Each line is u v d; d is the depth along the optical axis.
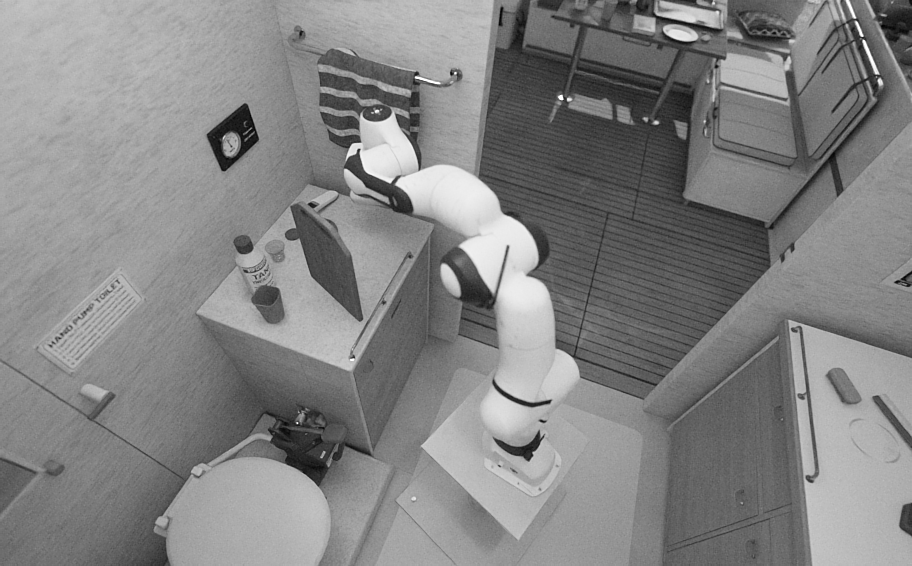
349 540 1.574
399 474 1.810
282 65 1.279
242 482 1.308
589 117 3.416
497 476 1.220
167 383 1.244
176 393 1.292
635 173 3.064
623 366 2.182
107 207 0.919
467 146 1.305
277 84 1.284
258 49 1.173
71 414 0.991
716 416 1.601
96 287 0.952
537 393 0.915
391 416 1.946
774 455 1.217
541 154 3.103
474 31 1.058
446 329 2.102
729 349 1.566
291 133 1.416
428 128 1.304
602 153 3.165
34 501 0.972
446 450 1.251
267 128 1.303
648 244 2.679
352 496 1.657
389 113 1.047
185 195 1.098
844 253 1.160
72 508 1.073
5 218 0.755
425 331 2.025
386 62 1.193
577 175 3.002
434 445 1.256
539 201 2.822
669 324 2.349
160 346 1.176
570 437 1.300
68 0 0.742
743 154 2.591
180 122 1.019
